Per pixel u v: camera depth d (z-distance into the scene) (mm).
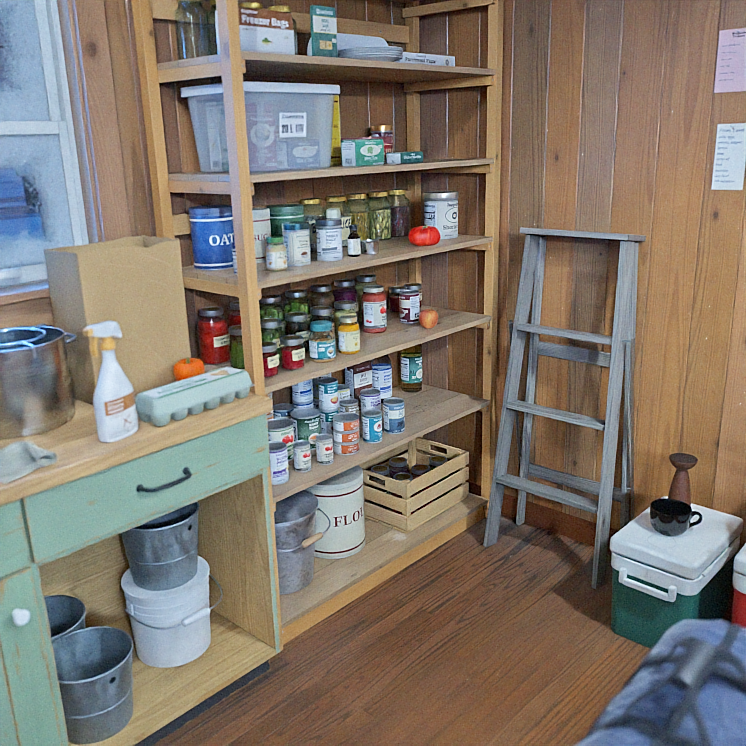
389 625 2534
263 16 2064
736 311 2417
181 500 1897
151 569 2120
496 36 2682
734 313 2422
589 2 2503
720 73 2287
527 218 2840
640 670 1325
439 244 2717
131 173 2219
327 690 2244
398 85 2966
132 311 2023
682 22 2329
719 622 1369
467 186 2985
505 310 2999
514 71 2739
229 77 1923
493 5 2663
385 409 2731
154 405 1823
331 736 2071
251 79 2465
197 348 2496
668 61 2381
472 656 2371
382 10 2834
